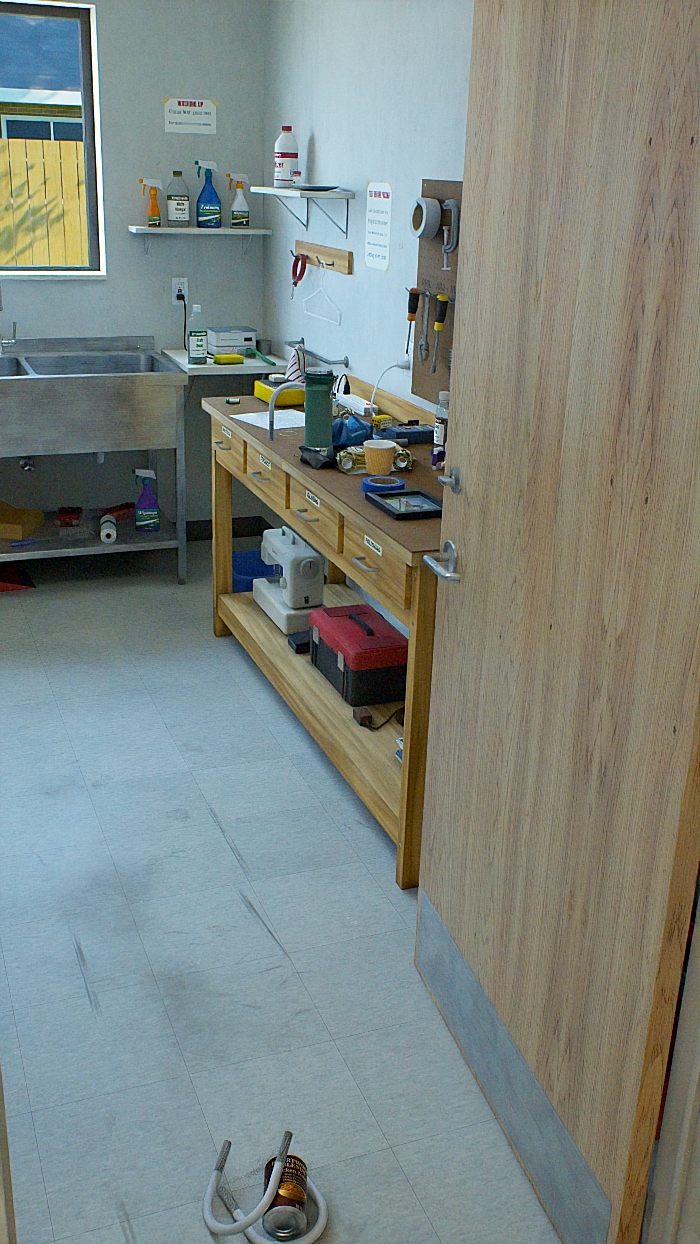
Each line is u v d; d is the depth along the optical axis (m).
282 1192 1.999
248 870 3.035
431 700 2.440
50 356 5.006
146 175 4.991
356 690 3.544
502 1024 2.184
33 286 4.982
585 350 1.697
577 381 1.727
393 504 2.949
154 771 3.507
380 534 2.787
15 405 4.524
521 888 2.057
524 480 1.928
